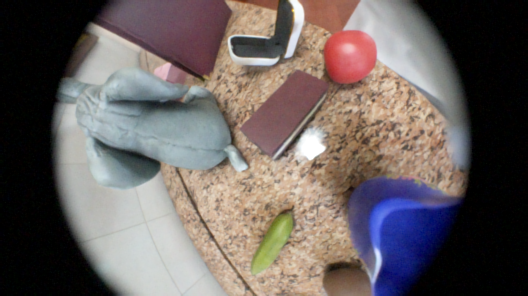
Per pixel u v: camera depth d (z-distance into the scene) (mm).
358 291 91
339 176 160
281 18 154
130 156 123
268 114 142
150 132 126
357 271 116
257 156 215
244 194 221
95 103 84
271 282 184
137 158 131
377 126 141
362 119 151
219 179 248
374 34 186
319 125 176
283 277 176
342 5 912
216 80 274
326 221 160
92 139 88
